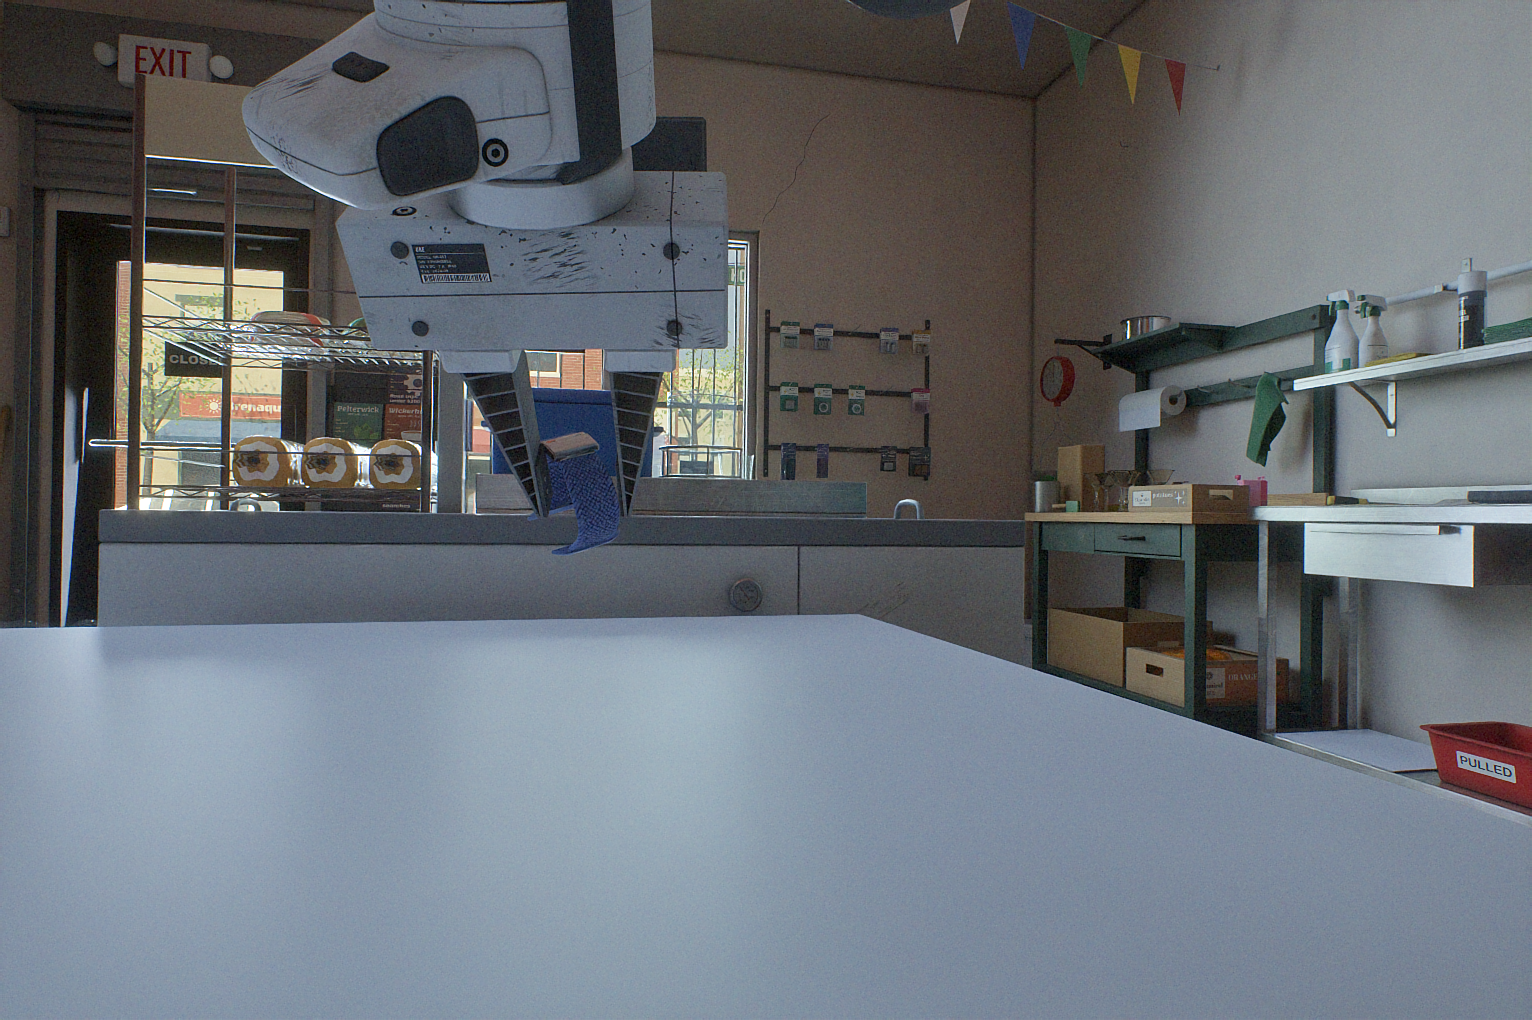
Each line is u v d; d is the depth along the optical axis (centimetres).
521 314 32.7
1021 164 464.8
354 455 179.3
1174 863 31.5
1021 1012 21.9
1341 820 36.2
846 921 26.6
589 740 47.5
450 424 175.5
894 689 62.7
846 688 62.8
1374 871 31.0
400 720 51.5
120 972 23.2
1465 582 200.6
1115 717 54.6
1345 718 267.3
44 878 29.0
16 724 49.5
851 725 51.7
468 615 113.6
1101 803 38.0
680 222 30.7
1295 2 299.0
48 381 366.6
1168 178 361.4
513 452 39.8
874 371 446.2
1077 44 287.5
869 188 446.2
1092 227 413.6
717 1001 22.2
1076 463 353.4
